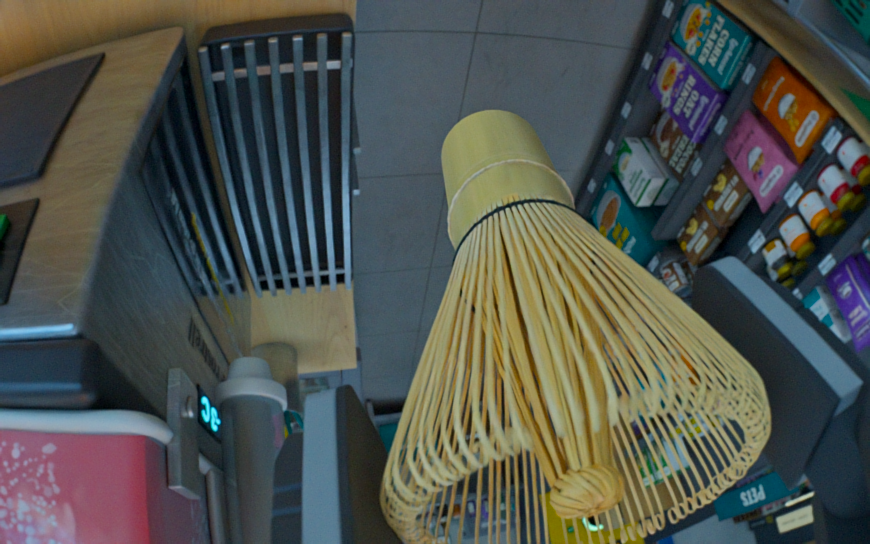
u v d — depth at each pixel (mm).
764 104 1017
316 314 773
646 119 1584
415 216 2005
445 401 56
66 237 188
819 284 972
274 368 790
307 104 452
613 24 1386
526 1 1284
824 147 849
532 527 3237
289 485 63
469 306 70
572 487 63
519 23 1348
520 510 3476
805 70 821
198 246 375
